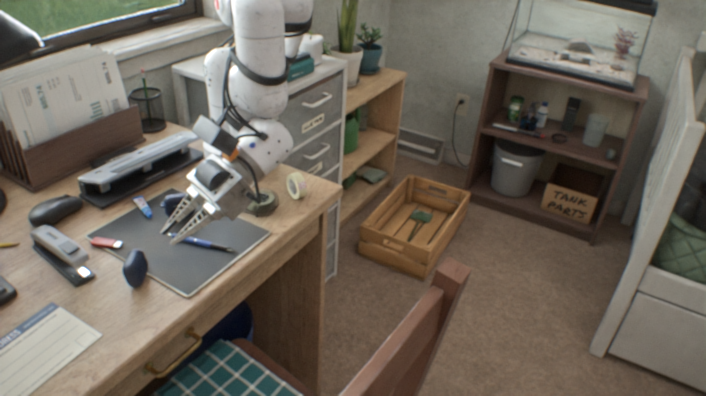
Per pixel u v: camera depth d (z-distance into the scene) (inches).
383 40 104.40
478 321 70.66
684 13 74.47
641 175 86.74
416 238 85.71
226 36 64.70
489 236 87.81
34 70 41.49
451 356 65.25
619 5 69.14
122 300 31.39
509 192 93.34
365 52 83.64
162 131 51.88
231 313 58.47
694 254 54.03
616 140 86.52
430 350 27.02
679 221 55.40
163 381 60.32
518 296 75.24
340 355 64.74
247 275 35.32
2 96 38.73
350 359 64.26
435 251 76.93
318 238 46.95
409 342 22.50
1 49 27.91
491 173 101.32
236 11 29.91
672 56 78.04
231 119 34.88
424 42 101.42
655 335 59.47
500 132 87.21
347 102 75.65
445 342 67.21
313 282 50.22
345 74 60.20
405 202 94.87
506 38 86.70
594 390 60.86
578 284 77.88
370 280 76.98
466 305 73.25
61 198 38.20
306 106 54.13
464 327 69.61
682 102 59.85
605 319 62.43
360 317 70.44
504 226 90.55
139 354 28.19
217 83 39.38
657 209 53.20
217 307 35.55
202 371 40.29
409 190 93.16
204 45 61.97
